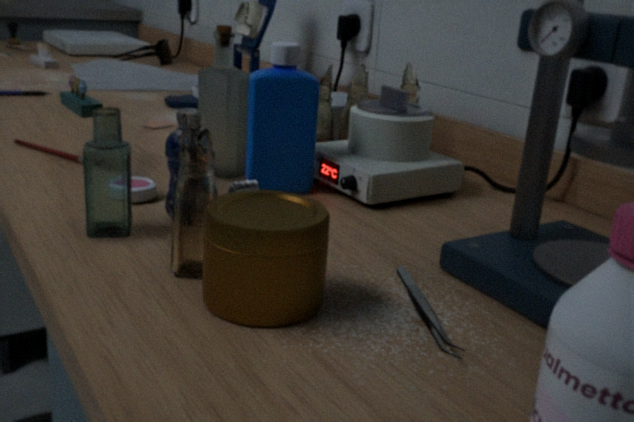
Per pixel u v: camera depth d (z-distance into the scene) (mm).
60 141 965
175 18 1949
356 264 622
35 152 903
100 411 401
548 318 519
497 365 472
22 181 785
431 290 580
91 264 585
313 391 428
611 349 261
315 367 455
